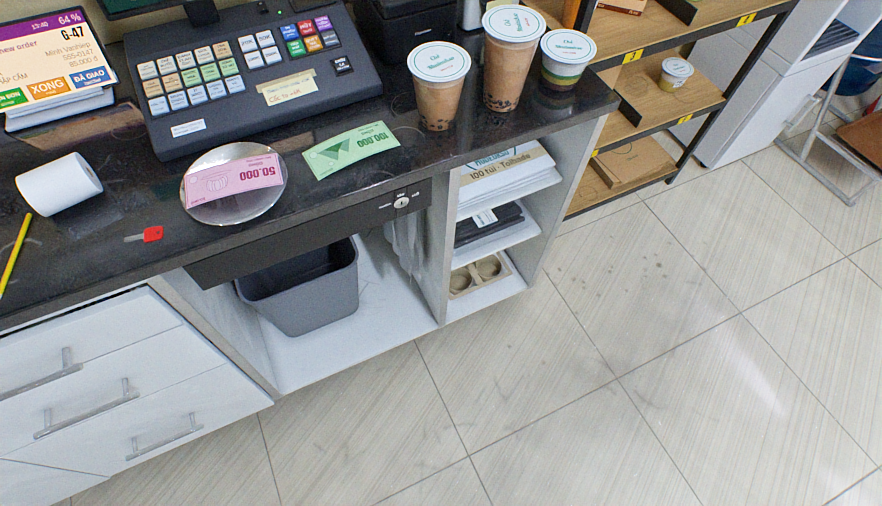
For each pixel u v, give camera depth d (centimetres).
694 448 134.4
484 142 79.1
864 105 213.8
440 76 70.0
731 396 142.4
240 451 133.6
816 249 171.4
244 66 80.6
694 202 182.9
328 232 79.5
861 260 168.8
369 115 82.5
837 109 209.0
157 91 76.5
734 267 167.1
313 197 72.6
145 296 70.4
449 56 72.6
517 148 108.3
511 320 155.9
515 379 145.3
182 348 86.5
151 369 87.6
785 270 166.5
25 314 62.8
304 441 135.2
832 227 176.8
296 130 80.5
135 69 77.8
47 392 78.8
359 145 77.6
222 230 69.2
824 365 147.7
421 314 145.6
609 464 132.1
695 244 172.3
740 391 143.2
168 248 67.5
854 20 150.8
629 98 150.3
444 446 134.7
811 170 189.9
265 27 83.6
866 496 127.9
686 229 176.0
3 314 61.8
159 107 75.7
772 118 172.2
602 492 128.2
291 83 80.5
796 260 168.8
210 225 69.7
